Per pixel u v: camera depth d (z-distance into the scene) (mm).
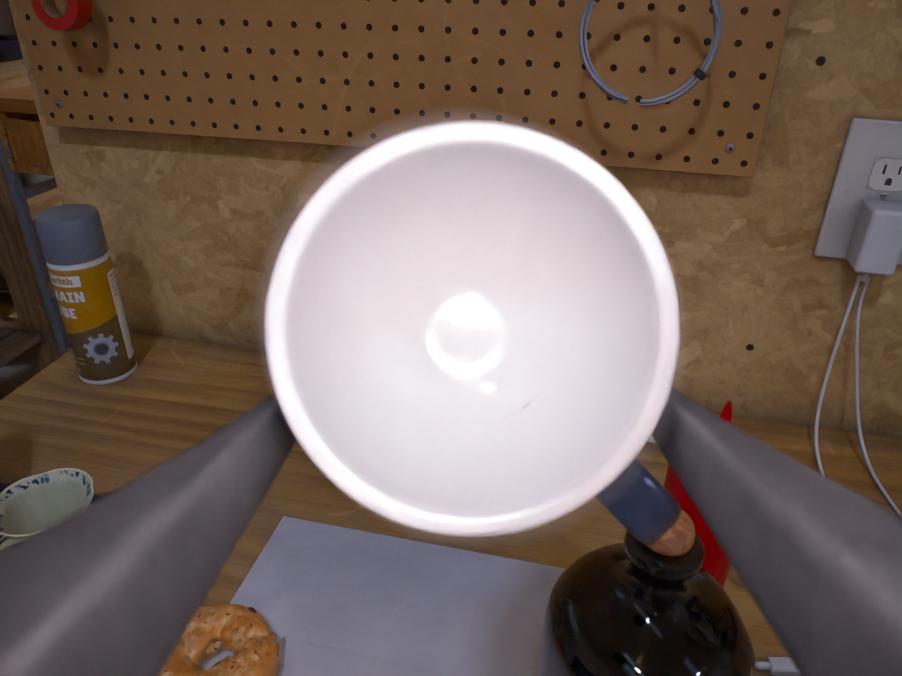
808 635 83
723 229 680
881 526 83
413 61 648
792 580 87
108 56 714
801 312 702
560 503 139
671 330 139
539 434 175
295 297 145
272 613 529
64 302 747
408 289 189
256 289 842
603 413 160
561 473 152
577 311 181
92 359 781
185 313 886
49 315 1972
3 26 2527
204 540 103
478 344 191
